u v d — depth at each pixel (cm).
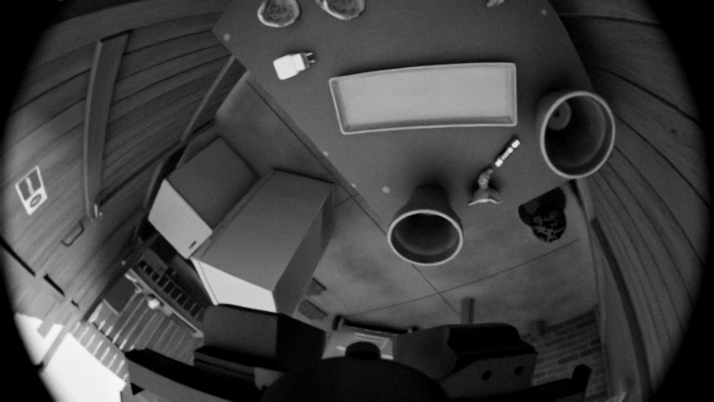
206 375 7.5
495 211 45.6
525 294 190.4
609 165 51.7
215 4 57.9
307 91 42.3
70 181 58.9
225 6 62.9
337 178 175.1
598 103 22.7
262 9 31.1
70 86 34.3
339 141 46.3
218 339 8.5
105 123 57.1
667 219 25.1
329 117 44.1
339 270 229.1
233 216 143.8
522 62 30.5
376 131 43.4
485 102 35.2
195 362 7.6
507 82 32.4
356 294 243.7
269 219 145.4
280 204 155.7
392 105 39.7
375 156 46.1
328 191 169.4
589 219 96.3
